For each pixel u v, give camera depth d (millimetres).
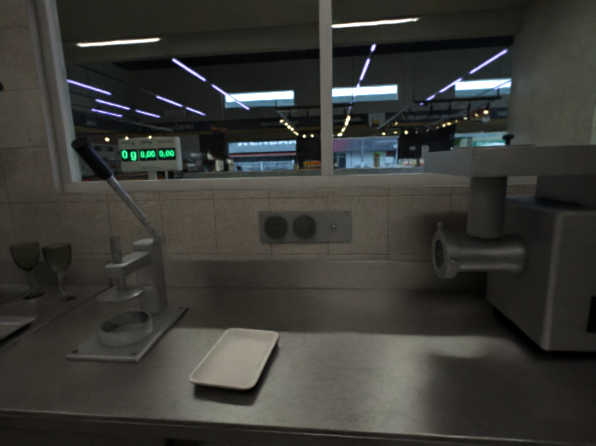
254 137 19181
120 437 591
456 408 568
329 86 1053
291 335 825
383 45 17891
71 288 1198
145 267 909
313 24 3876
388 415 557
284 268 1124
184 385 649
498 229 751
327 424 542
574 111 2868
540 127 3331
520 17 3637
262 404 592
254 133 19144
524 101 3598
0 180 1200
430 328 839
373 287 1102
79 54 4238
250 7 3446
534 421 536
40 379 681
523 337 785
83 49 4221
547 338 685
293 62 18546
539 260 697
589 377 637
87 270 1208
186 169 9365
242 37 3987
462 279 1065
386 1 3404
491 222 747
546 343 687
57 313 992
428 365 689
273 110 19141
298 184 1121
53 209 1198
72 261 1207
